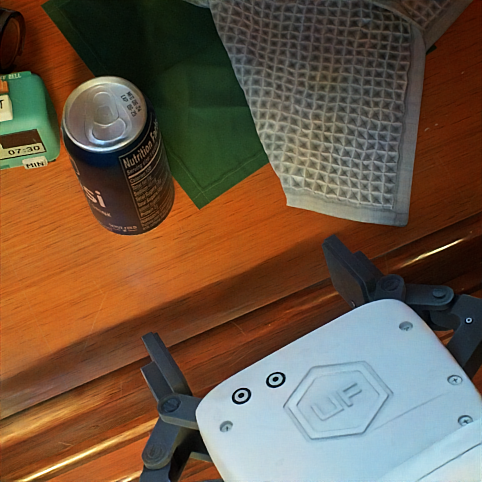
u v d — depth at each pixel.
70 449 0.762
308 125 0.782
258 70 0.793
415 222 0.758
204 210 0.771
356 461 0.400
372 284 0.489
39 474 0.758
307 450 0.410
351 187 0.768
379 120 0.786
